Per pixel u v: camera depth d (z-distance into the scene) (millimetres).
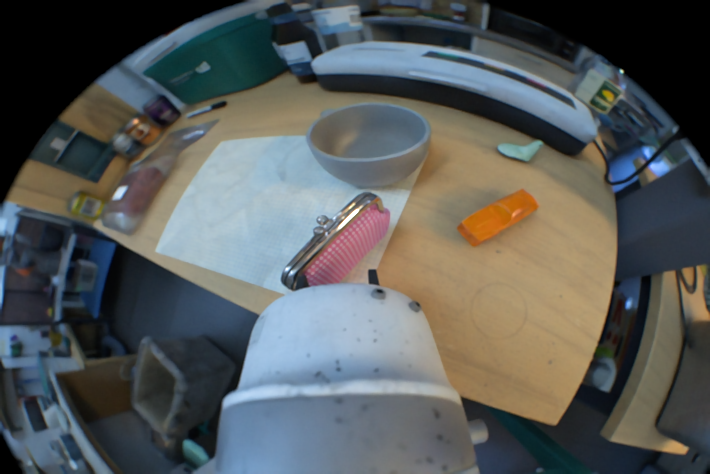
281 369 61
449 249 186
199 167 222
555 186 168
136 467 769
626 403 162
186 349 972
